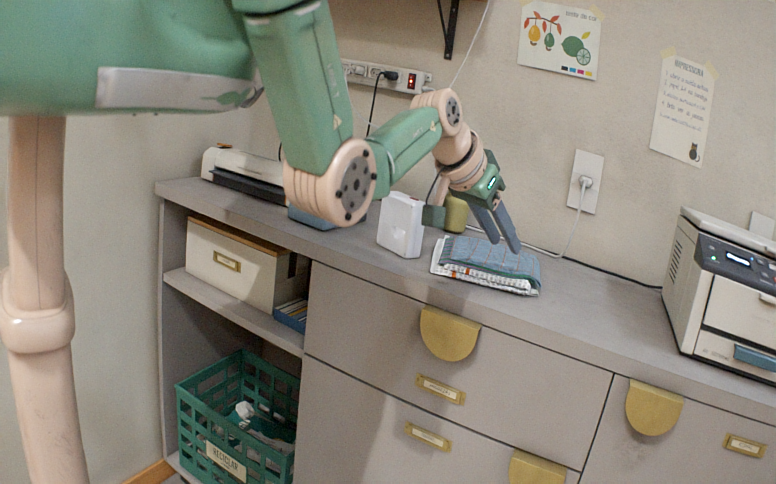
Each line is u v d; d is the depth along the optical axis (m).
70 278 0.923
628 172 1.065
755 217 0.908
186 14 0.364
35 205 0.356
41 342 0.369
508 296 0.823
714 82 0.926
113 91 0.323
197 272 1.168
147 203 1.103
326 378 0.922
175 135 1.140
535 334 0.727
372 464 0.901
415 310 0.818
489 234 0.752
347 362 0.895
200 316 1.314
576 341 0.698
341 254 0.868
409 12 1.266
